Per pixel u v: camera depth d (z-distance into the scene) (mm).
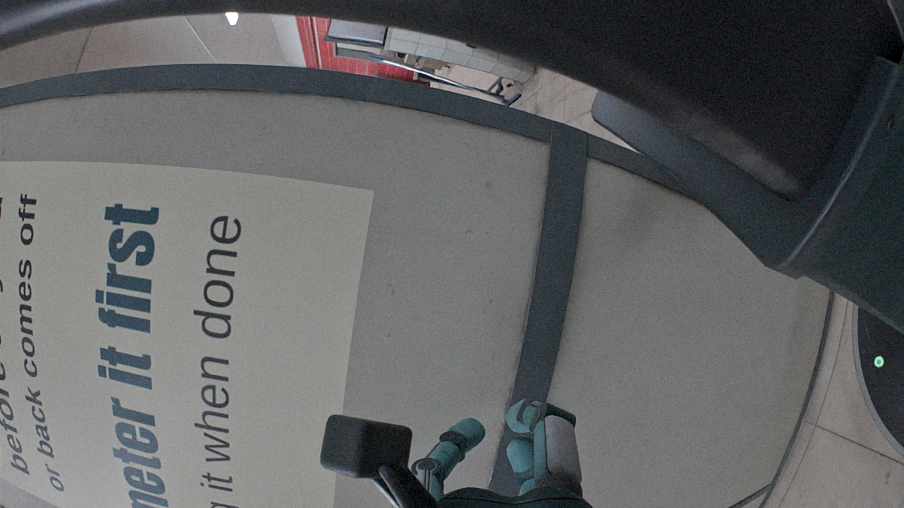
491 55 2258
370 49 7028
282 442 276
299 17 4830
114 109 212
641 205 316
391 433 102
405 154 267
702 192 77
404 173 269
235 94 234
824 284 64
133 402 245
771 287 391
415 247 279
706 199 76
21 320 209
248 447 271
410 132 265
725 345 376
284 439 276
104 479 245
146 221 230
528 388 312
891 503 210
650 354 344
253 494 277
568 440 145
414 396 296
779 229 54
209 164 239
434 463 193
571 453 136
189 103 227
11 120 180
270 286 258
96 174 214
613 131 117
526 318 304
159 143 227
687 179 82
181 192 234
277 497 282
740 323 379
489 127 276
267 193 248
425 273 283
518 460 217
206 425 261
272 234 253
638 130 102
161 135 226
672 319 345
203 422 260
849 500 330
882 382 262
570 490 115
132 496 253
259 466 275
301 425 277
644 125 99
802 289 423
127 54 1846
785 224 52
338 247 263
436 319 290
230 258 249
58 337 222
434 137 269
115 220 224
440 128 269
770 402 441
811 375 488
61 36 1105
